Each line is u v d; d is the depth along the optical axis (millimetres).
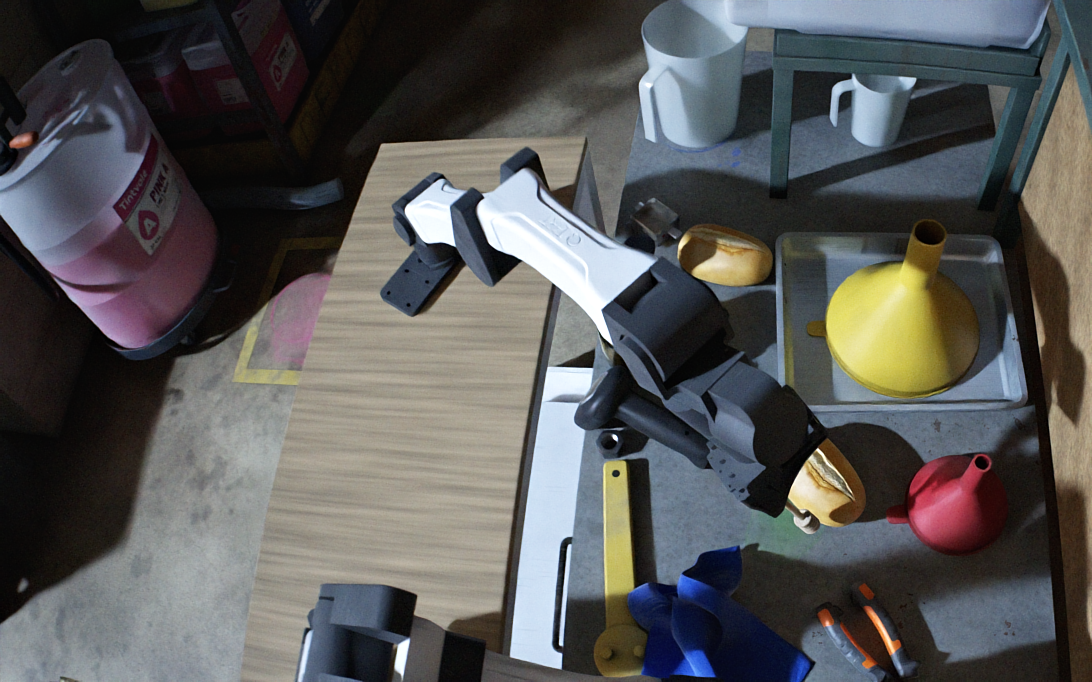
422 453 940
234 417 1794
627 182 1192
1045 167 974
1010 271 1170
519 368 1003
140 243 1507
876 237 1134
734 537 966
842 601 942
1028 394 1082
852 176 1226
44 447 1669
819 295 1122
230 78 1829
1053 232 946
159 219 1549
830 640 920
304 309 1954
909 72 981
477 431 960
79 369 1789
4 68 1247
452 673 478
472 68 2393
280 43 1931
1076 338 866
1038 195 1003
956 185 1235
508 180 711
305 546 869
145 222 1501
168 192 1571
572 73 2396
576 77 2389
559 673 526
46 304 1611
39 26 1350
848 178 1224
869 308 1033
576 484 1551
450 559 885
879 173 1233
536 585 1455
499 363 1003
